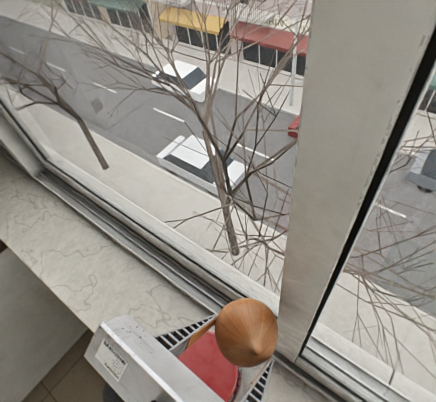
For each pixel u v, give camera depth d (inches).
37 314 46.25
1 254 37.53
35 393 54.78
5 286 39.81
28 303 44.01
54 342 51.90
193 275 25.95
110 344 6.85
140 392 6.37
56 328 50.89
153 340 7.36
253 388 10.66
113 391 8.75
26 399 54.30
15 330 44.09
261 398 10.43
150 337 7.42
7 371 46.02
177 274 26.30
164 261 27.45
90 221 31.12
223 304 24.59
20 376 48.66
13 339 44.46
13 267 39.63
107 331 6.94
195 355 16.07
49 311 48.02
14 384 48.30
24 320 44.68
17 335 44.76
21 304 43.07
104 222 30.74
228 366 15.64
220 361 15.81
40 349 49.84
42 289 45.06
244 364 12.19
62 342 53.58
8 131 31.09
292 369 20.96
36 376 51.71
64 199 32.64
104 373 6.79
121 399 6.69
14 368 46.92
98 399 53.39
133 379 6.48
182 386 6.39
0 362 44.23
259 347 11.59
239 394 18.01
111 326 7.10
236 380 15.38
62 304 49.73
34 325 46.66
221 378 15.32
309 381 20.43
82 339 60.05
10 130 31.21
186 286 25.80
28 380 50.52
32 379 51.21
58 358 54.47
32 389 55.02
